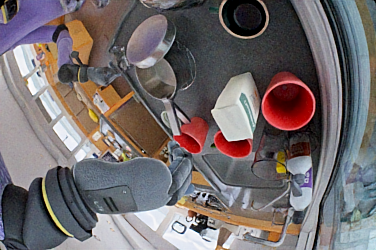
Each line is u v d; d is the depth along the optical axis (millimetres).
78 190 74
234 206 975
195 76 372
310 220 421
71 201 60
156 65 404
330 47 95
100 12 1253
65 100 2598
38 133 1817
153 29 257
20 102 1370
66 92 2599
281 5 145
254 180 661
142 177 95
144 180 95
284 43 198
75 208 60
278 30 187
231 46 267
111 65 367
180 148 167
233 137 253
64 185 63
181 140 499
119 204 89
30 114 1633
